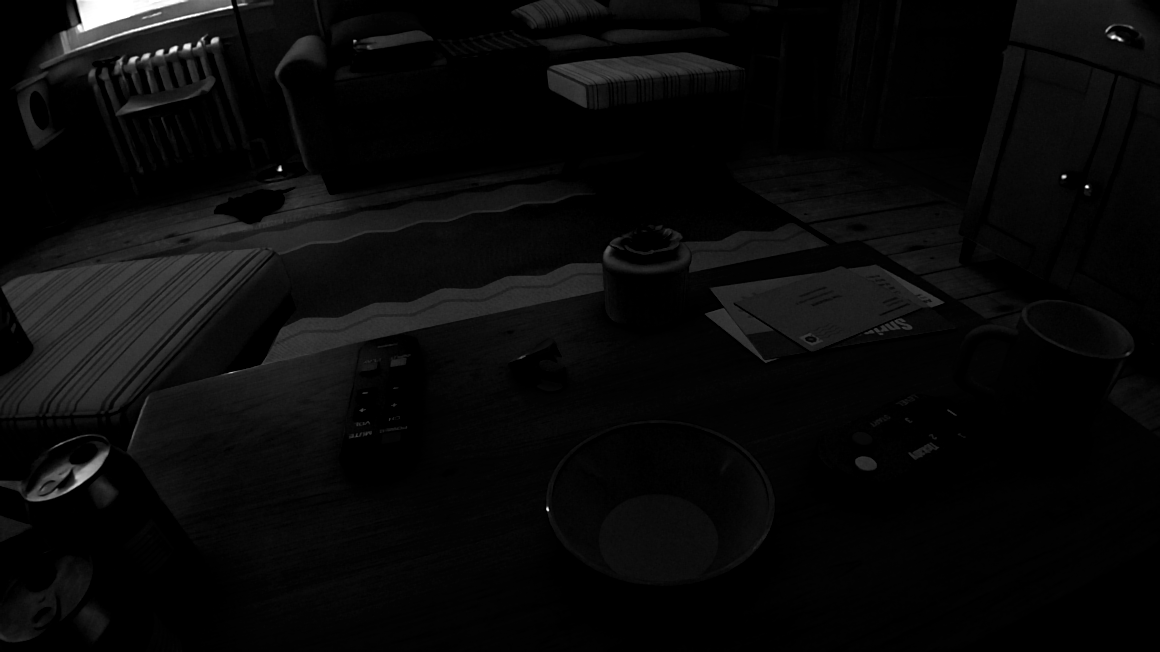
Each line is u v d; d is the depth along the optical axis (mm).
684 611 366
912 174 2283
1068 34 1160
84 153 2563
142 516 326
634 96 1866
